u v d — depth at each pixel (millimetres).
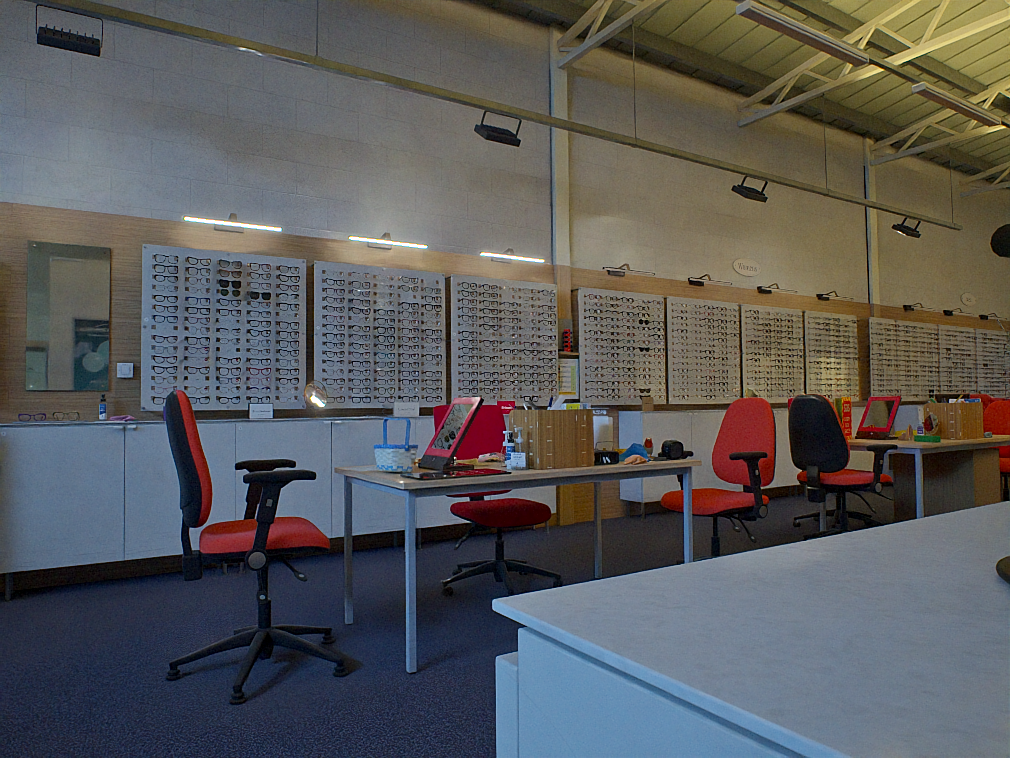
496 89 5688
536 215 5854
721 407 6950
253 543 2452
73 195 4075
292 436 4396
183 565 2567
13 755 2001
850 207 8325
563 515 5817
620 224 6349
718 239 7046
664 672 214
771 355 7208
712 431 6431
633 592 305
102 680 2568
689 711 202
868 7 6123
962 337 9408
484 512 3639
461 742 2089
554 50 5954
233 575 4181
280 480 2468
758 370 7273
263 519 2454
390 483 2703
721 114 7146
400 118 5221
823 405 4402
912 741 167
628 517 6157
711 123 7059
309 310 4786
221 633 3110
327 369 4716
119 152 4212
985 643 233
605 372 6010
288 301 4592
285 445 4371
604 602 290
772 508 6569
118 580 4064
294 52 3807
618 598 296
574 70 6132
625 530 5545
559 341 5852
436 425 4117
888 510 6341
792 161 7751
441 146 5398
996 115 6920
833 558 364
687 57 6408
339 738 2118
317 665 2721
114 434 3869
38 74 3997
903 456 5451
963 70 7234
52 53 4038
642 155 6529
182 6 4430
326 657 2625
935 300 9323
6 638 3033
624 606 284
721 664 219
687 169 6845
